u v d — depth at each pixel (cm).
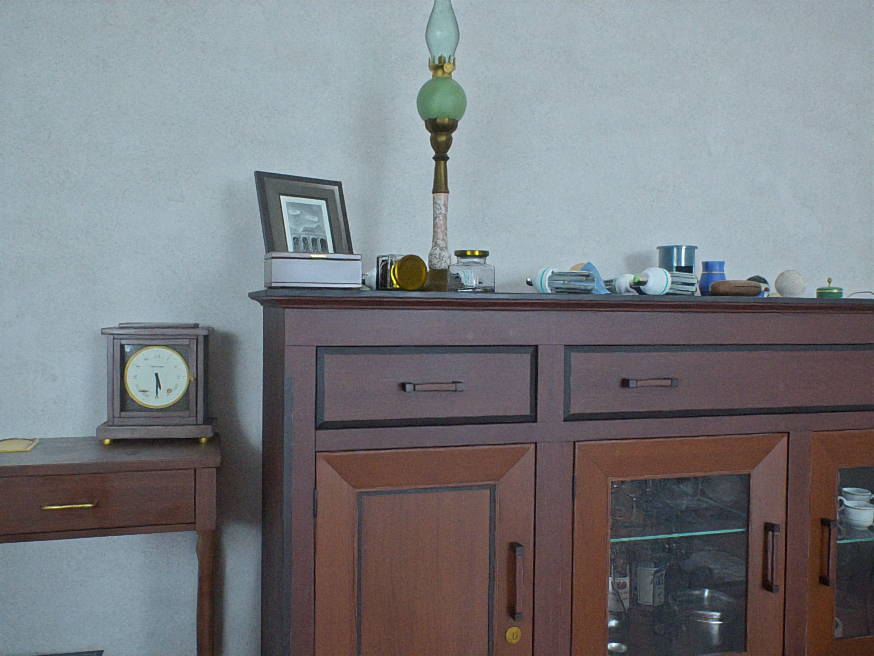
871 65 238.8
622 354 155.1
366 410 141.1
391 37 197.2
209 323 186.8
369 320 140.5
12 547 176.2
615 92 215.0
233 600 190.1
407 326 142.5
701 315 159.7
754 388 164.0
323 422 139.2
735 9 224.9
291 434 137.2
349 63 194.4
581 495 153.6
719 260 225.7
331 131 193.7
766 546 166.5
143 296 182.5
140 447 164.8
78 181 178.0
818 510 169.8
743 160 227.0
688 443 160.0
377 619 144.1
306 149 192.1
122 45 179.8
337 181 181.7
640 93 217.2
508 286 207.8
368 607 143.6
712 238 224.9
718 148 224.6
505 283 207.5
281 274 143.6
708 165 223.8
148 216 182.4
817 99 233.7
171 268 184.1
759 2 227.1
